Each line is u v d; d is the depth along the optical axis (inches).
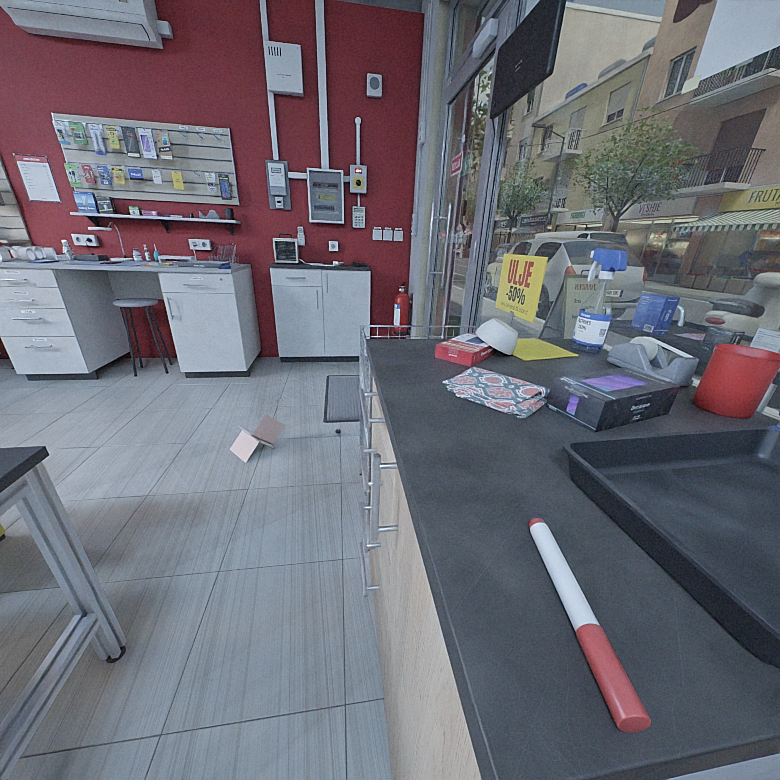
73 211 107.70
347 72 103.48
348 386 111.30
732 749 6.92
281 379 115.16
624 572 10.49
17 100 95.47
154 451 74.48
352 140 110.75
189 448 76.01
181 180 105.64
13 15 85.43
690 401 22.97
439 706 12.99
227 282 100.41
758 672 8.10
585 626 8.34
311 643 40.38
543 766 6.49
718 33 27.59
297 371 122.66
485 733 6.90
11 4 83.00
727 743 6.90
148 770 30.37
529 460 15.83
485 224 70.34
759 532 12.09
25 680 35.97
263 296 126.60
